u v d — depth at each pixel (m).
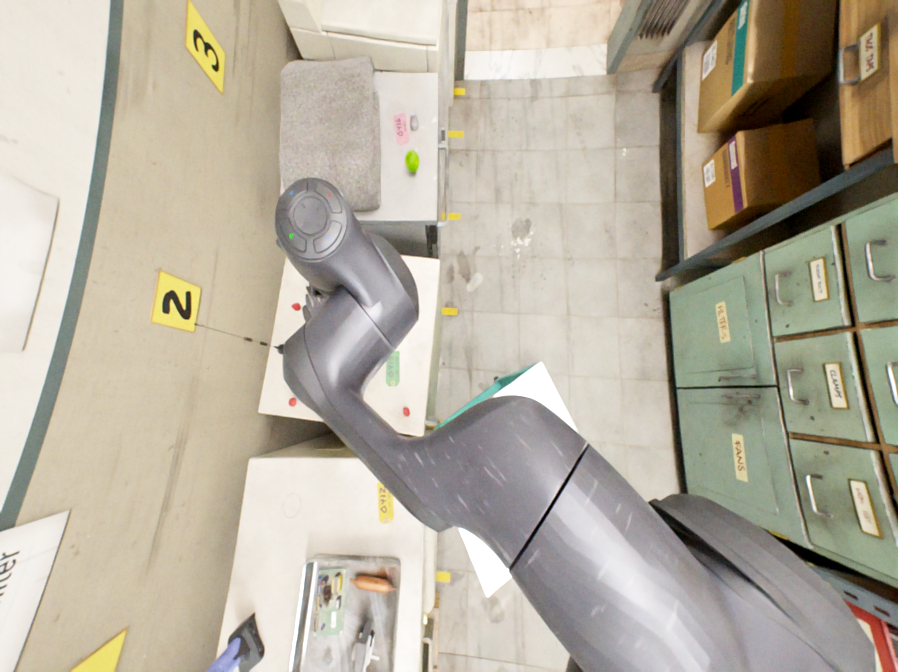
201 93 0.806
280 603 0.841
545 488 0.199
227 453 0.906
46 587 0.573
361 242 0.301
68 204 0.566
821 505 1.095
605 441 1.677
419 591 0.831
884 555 0.988
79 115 0.584
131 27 0.667
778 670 0.207
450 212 1.900
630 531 0.186
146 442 0.688
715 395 1.416
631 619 0.172
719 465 1.395
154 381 0.695
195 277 0.780
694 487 1.517
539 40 2.038
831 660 0.209
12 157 0.516
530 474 0.204
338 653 0.816
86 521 0.608
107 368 0.616
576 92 1.979
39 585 0.562
